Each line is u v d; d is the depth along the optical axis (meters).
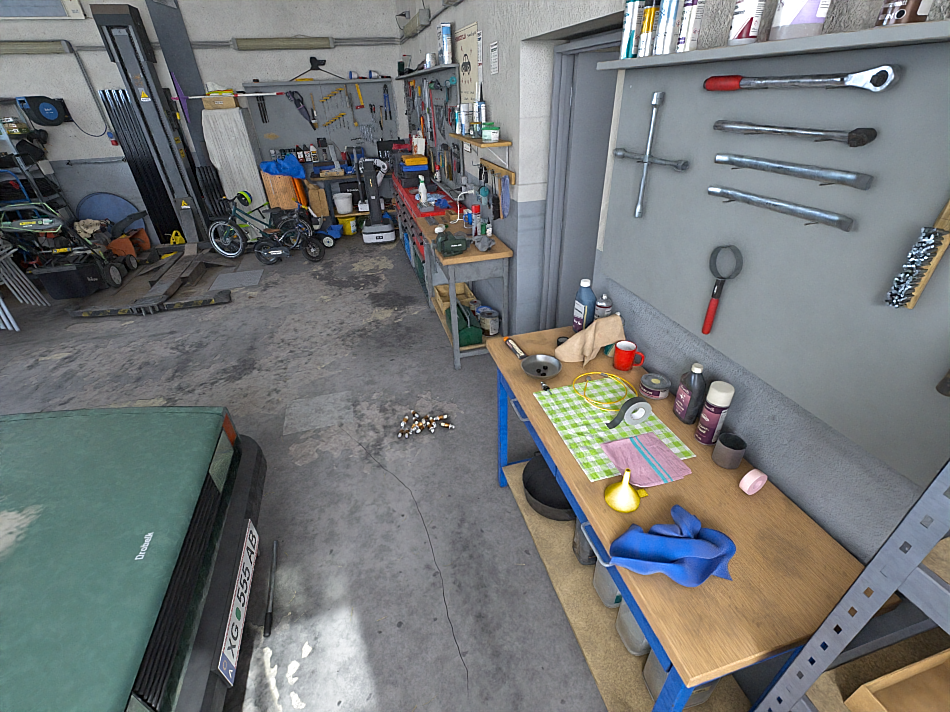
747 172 1.075
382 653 1.664
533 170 2.626
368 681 1.587
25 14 4.948
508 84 2.530
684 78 1.218
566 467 1.248
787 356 1.055
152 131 5.329
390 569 1.957
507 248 2.969
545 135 2.540
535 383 1.607
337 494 2.335
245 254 5.989
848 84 0.808
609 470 1.232
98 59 5.347
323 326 4.041
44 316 4.454
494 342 1.877
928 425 0.799
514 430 2.721
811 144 0.916
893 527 0.910
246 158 5.767
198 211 5.891
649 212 1.464
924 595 0.517
